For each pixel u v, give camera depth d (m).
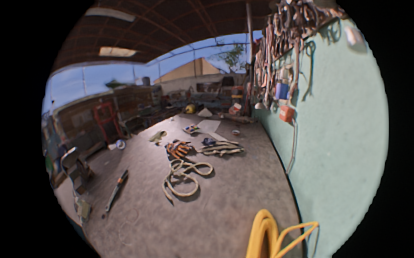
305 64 0.299
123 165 0.489
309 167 0.275
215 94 4.931
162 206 0.300
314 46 0.195
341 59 0.091
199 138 0.884
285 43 0.413
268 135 0.938
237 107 1.299
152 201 0.312
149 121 2.713
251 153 0.649
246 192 0.375
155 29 2.309
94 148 1.530
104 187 0.281
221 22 2.607
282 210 0.256
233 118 1.235
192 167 0.544
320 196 0.162
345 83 0.106
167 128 1.131
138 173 0.453
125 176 0.408
